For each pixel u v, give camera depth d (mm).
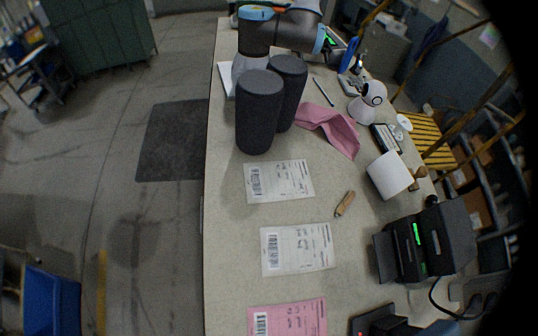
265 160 397
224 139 424
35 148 1540
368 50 2140
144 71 2149
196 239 1166
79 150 1515
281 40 383
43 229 1091
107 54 1858
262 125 309
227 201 352
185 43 2535
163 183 1362
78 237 1104
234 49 645
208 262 295
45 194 1259
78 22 1356
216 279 281
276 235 319
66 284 775
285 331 233
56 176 1361
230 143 418
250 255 303
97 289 932
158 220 1220
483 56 706
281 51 647
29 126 1752
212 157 400
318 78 561
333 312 245
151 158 1461
